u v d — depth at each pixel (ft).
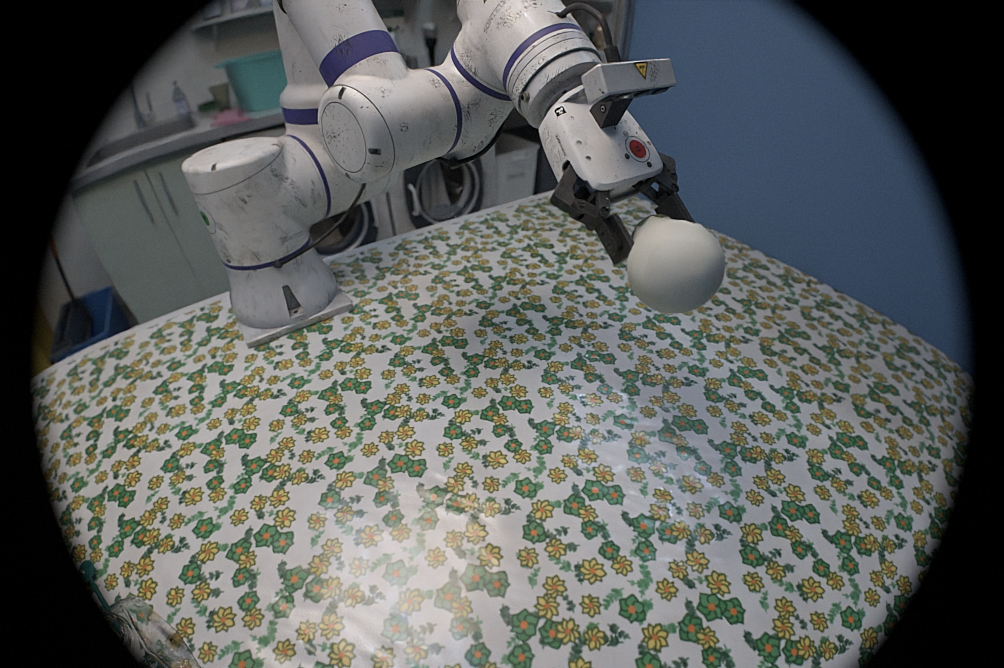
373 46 1.218
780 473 1.690
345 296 2.551
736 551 1.452
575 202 1.207
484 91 1.444
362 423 1.893
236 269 2.120
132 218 4.401
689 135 3.185
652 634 1.259
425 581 1.390
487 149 1.762
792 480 1.662
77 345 5.049
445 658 1.214
